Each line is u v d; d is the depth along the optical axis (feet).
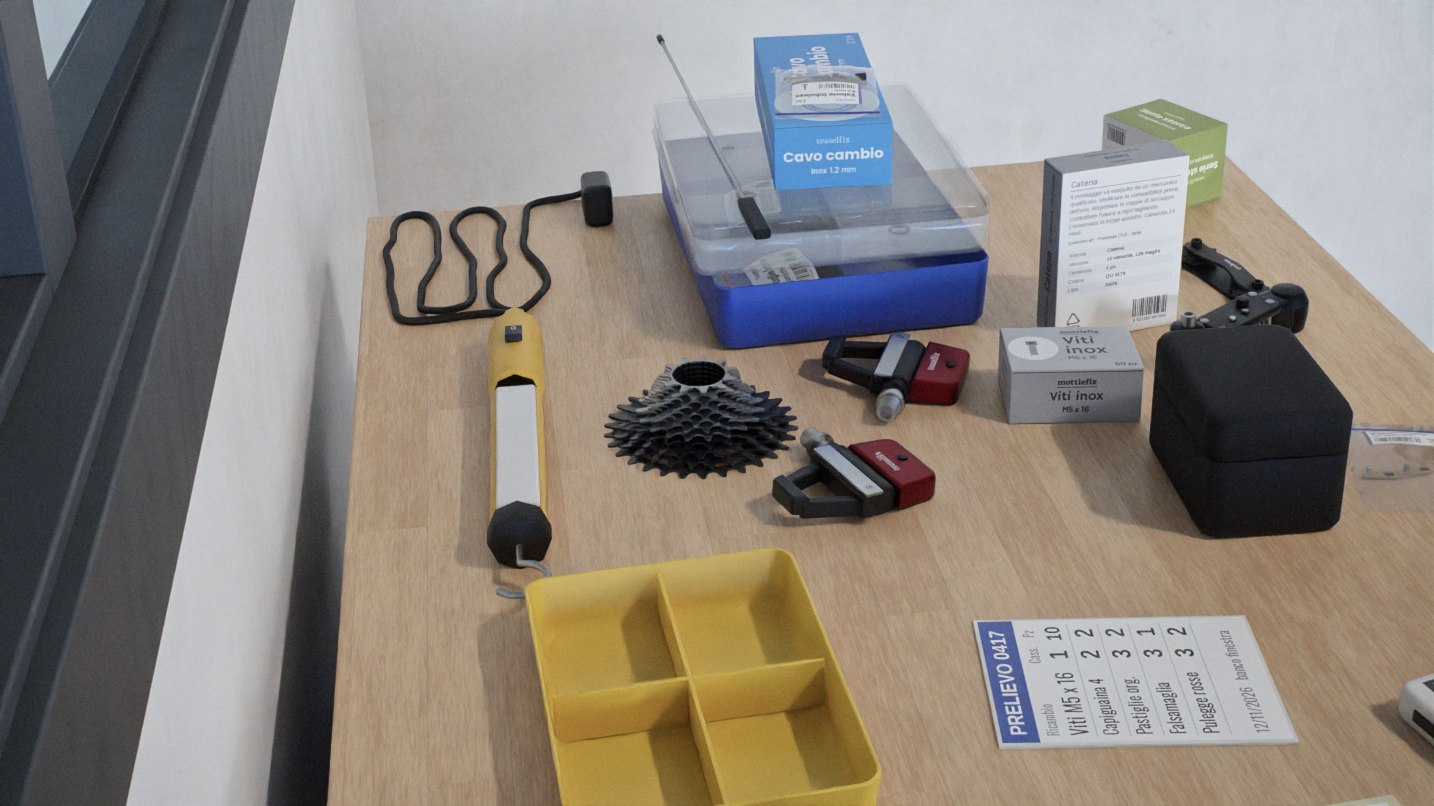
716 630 3.401
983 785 3.010
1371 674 3.219
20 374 2.255
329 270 5.383
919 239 4.885
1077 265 4.277
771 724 3.157
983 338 4.390
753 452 3.971
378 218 5.182
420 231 5.090
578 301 4.660
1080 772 3.027
